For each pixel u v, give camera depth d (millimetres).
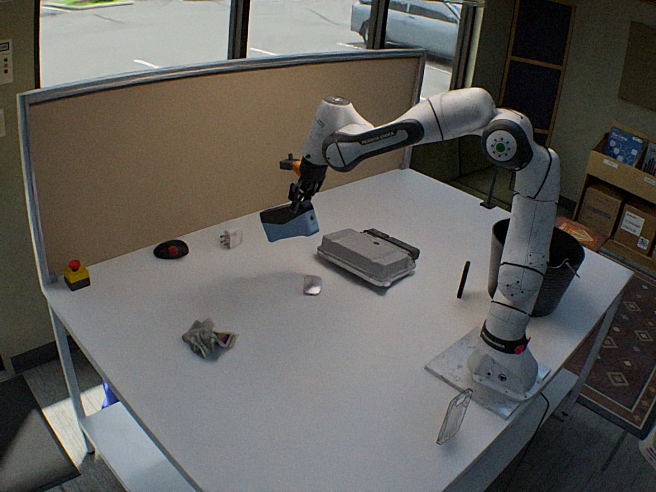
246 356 1455
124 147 1674
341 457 1181
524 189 1201
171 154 1818
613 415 2468
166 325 1530
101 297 1605
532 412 2181
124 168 1705
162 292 1669
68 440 2052
